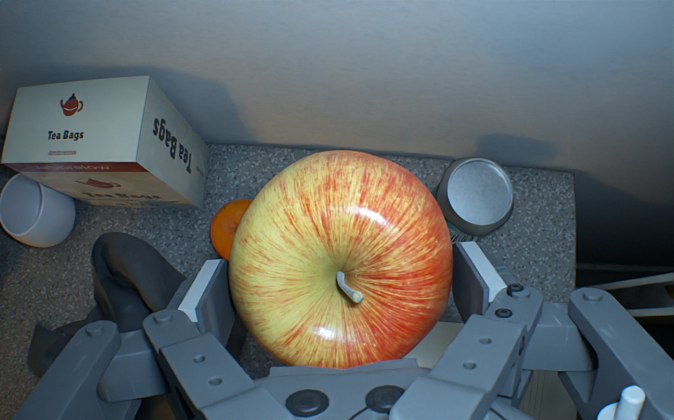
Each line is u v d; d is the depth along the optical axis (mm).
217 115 419
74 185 382
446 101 353
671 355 1260
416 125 406
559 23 234
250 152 479
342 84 342
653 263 1169
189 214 466
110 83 324
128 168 327
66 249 461
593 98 313
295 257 136
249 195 469
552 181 465
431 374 82
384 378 91
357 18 258
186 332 110
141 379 112
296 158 476
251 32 280
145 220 466
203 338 98
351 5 246
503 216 370
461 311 150
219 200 469
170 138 374
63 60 317
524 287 116
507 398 96
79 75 343
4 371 431
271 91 363
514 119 370
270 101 382
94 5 247
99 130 316
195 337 99
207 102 391
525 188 464
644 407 72
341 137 452
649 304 392
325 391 89
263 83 350
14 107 323
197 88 364
